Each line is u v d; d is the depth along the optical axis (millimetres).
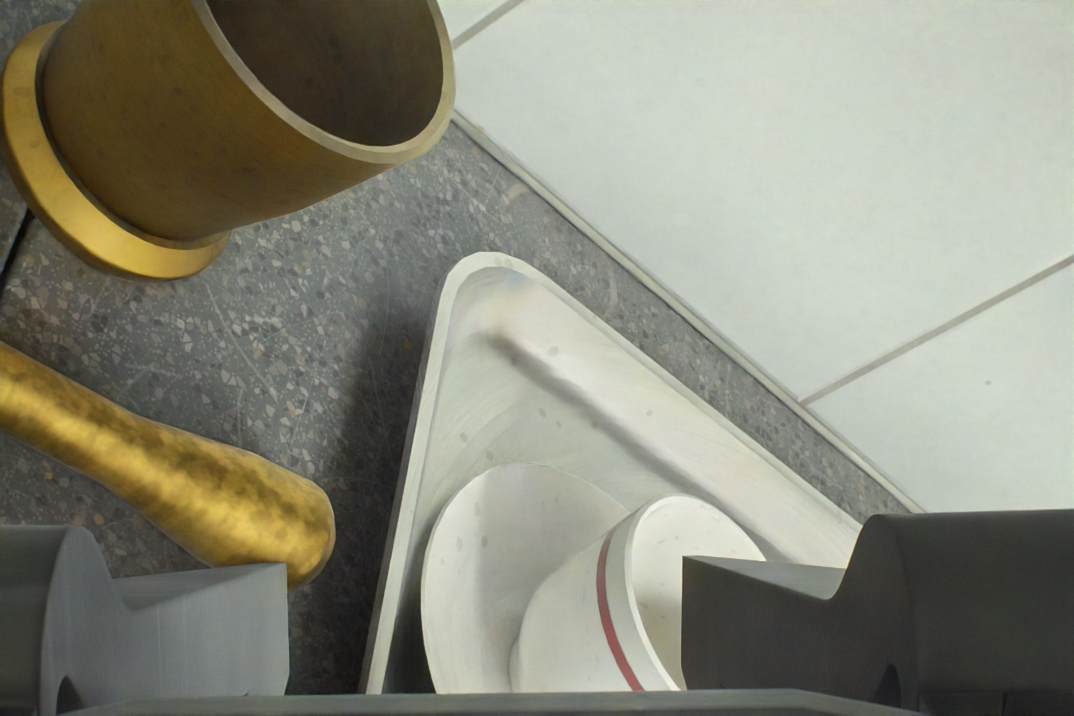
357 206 801
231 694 197
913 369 920
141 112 658
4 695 144
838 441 962
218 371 722
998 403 927
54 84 687
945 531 150
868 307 901
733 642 199
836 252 884
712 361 913
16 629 145
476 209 847
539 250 864
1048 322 894
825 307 904
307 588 710
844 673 162
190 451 658
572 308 823
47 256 691
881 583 153
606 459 838
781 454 920
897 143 845
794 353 923
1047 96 822
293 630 699
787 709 105
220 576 201
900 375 923
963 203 860
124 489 653
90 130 675
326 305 769
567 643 710
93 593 156
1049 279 879
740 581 195
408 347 789
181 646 180
